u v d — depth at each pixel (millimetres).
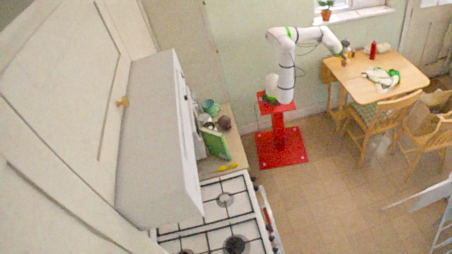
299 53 2361
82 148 464
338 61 2342
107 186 517
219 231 1321
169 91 757
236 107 2659
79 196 408
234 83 2448
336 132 2725
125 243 508
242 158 1600
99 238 435
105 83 669
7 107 292
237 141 1696
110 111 640
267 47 2251
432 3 2233
